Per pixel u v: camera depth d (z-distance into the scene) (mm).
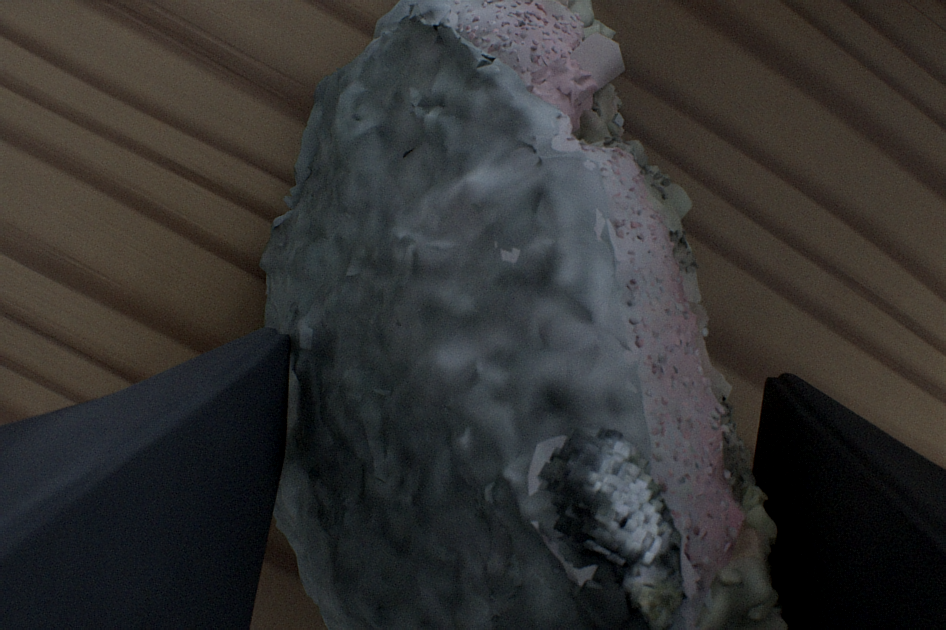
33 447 62
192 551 76
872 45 129
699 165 128
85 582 58
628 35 124
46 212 116
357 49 119
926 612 60
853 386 138
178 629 74
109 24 113
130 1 113
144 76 115
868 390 139
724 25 125
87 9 113
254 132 119
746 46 126
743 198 130
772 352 135
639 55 124
